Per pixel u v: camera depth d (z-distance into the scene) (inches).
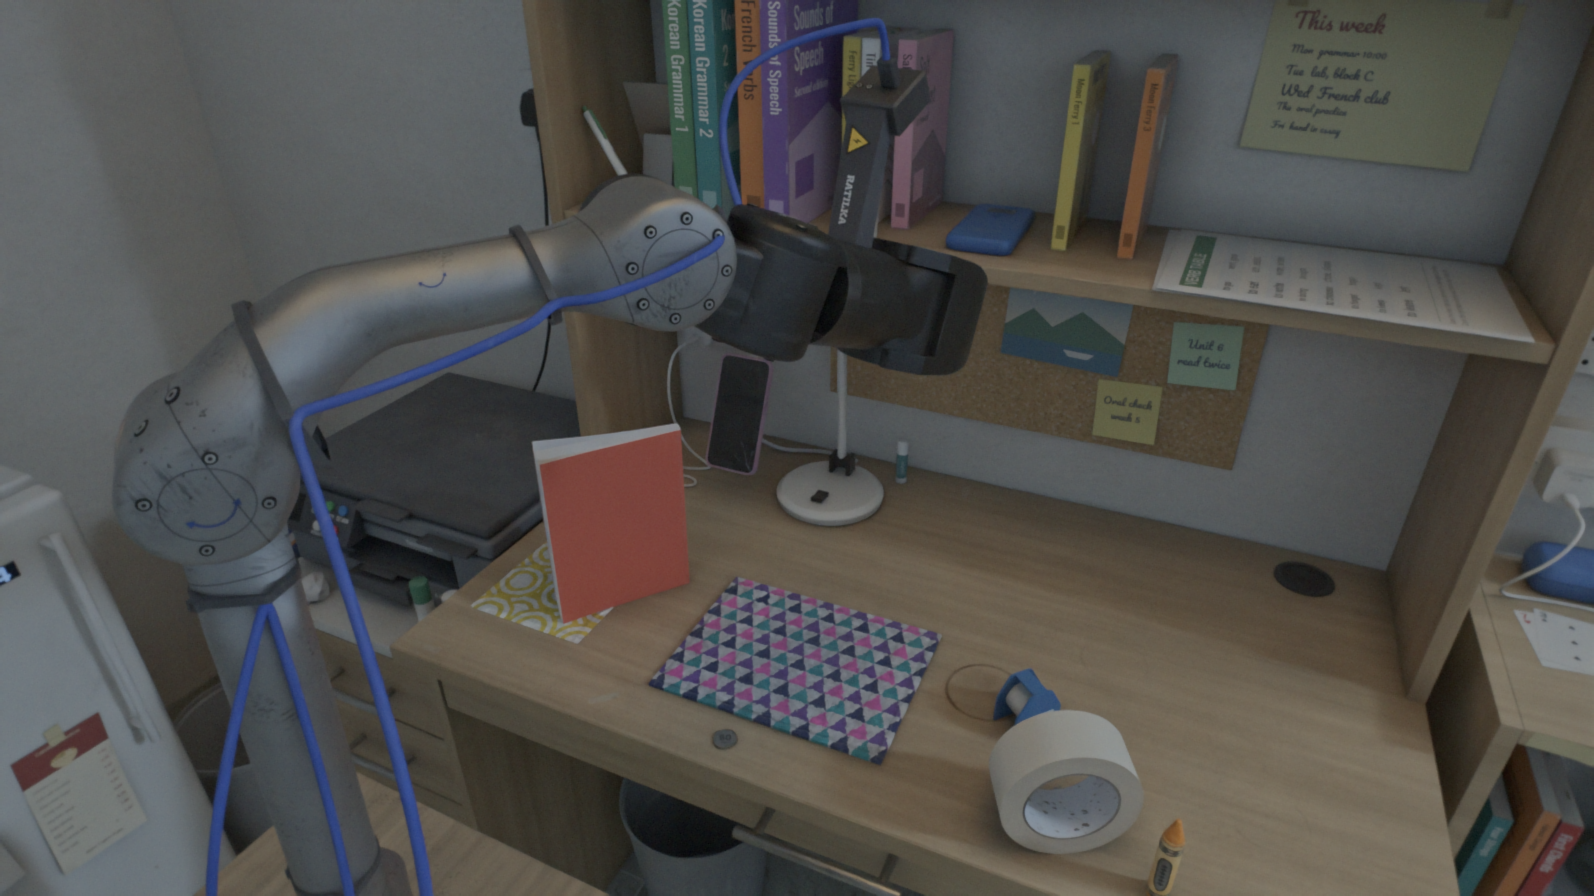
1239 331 41.42
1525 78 33.36
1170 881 28.41
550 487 37.30
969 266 24.90
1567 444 37.46
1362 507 43.40
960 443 51.01
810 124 39.40
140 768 49.92
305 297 15.05
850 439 53.98
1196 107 38.25
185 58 62.81
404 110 56.81
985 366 47.46
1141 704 36.47
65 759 46.07
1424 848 30.64
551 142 41.72
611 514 39.46
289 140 62.17
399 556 50.65
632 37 45.47
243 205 67.17
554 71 40.85
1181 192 39.96
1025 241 38.87
